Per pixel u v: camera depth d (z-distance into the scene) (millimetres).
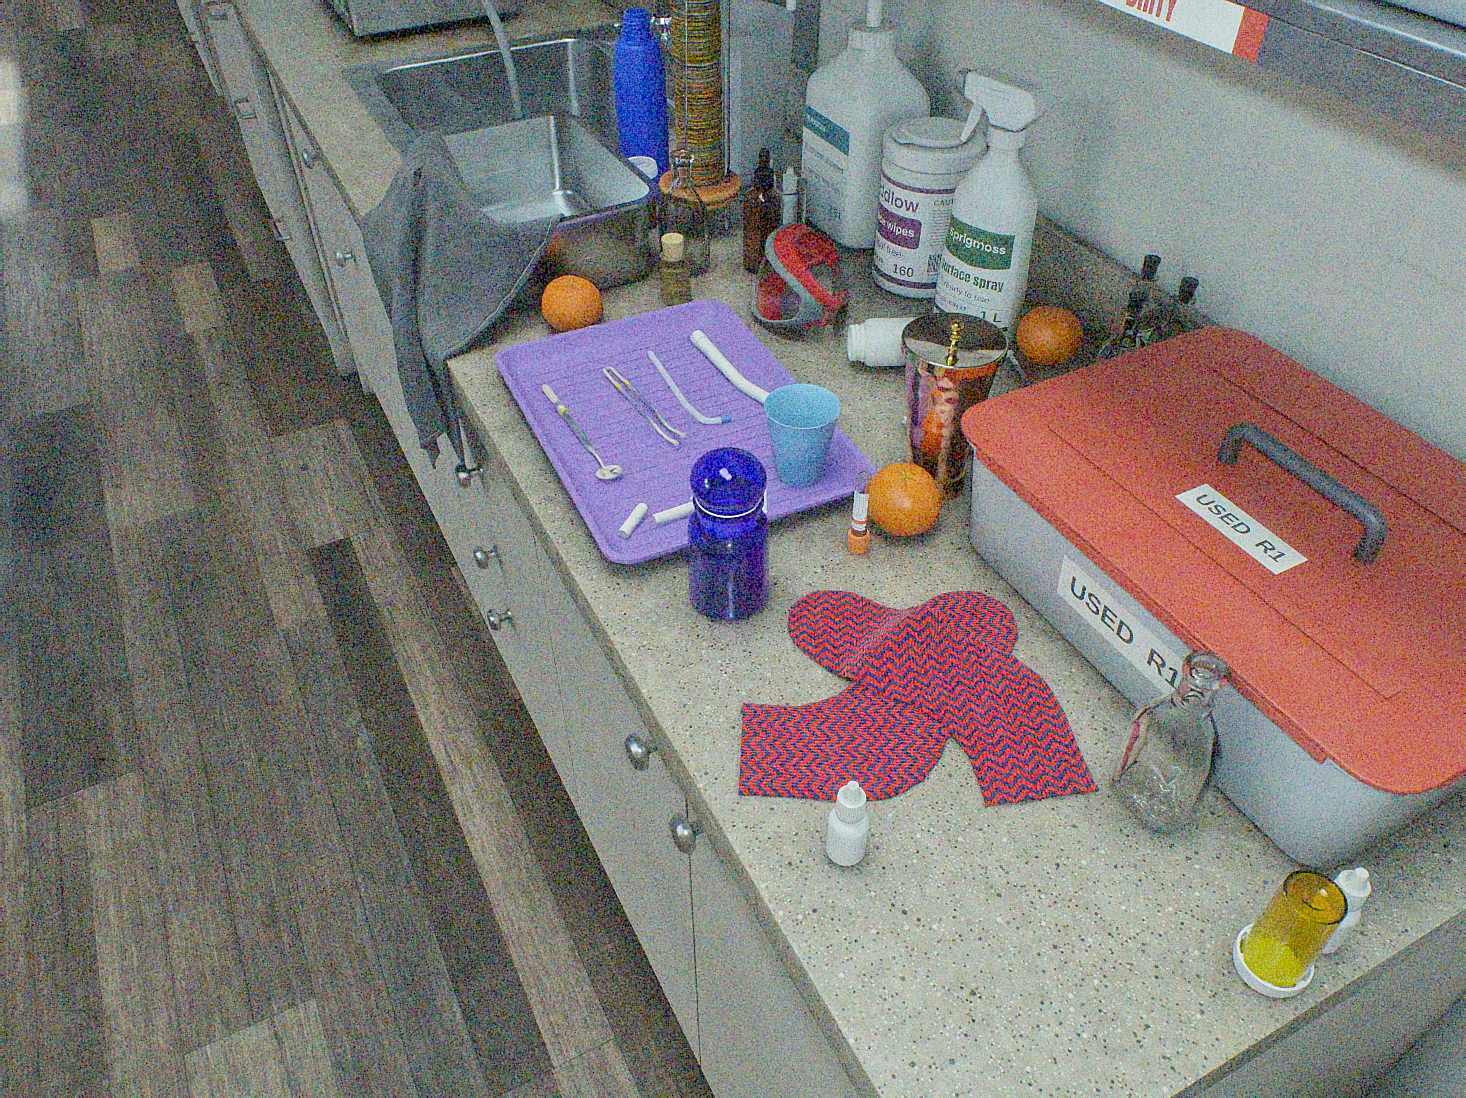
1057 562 798
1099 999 626
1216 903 670
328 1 1956
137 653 2049
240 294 3036
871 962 643
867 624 840
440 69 1784
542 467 991
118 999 1558
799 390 954
